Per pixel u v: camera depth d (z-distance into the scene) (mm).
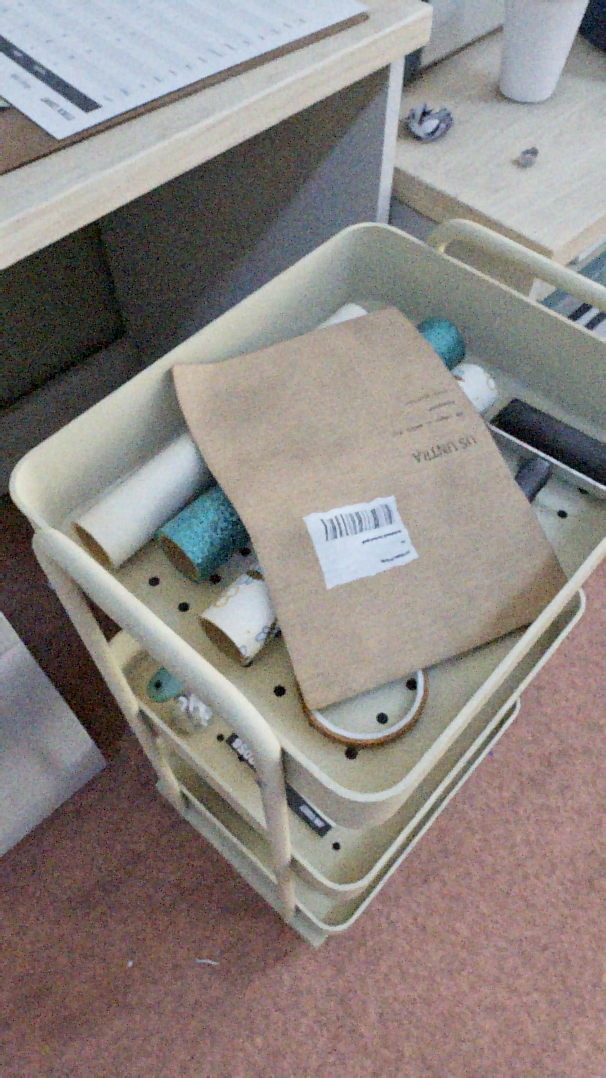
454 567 548
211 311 1140
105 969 1032
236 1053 980
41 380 1380
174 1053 980
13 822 1004
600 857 1106
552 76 804
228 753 796
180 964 1035
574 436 601
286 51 563
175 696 830
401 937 1051
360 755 502
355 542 531
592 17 882
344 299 729
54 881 1092
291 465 556
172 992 1017
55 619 1318
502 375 686
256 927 1059
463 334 690
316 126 756
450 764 789
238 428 585
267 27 581
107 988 1020
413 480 566
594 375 618
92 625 581
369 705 521
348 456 563
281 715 517
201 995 1015
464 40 858
